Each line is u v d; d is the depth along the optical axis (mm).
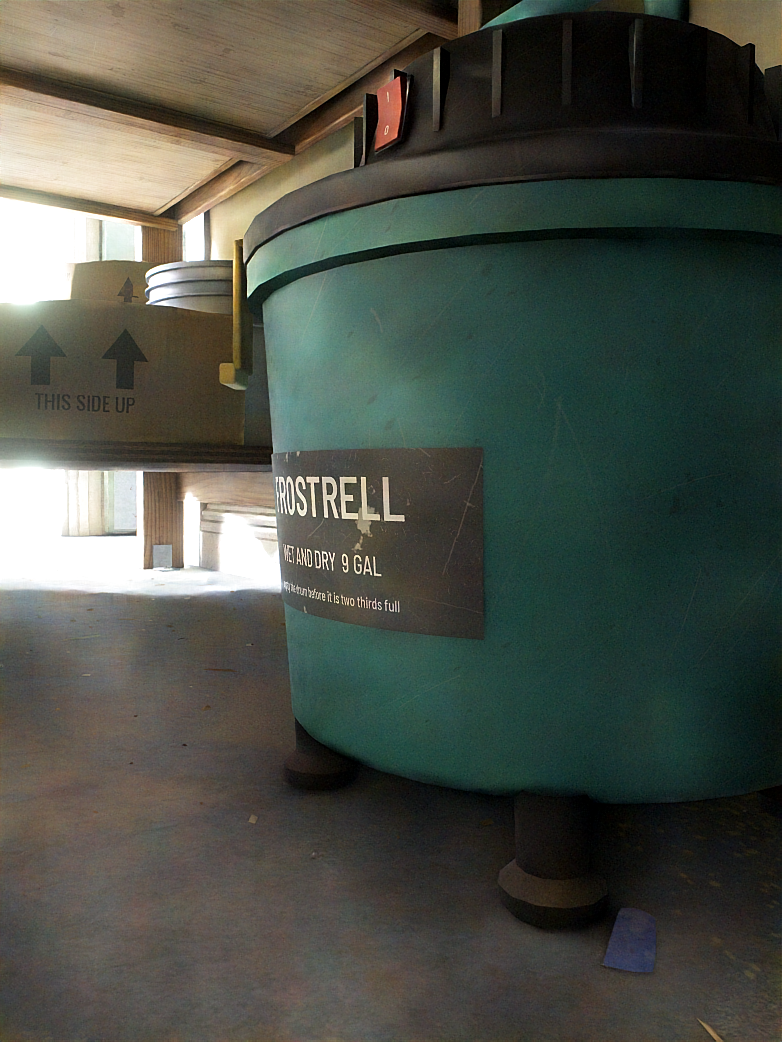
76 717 682
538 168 331
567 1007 312
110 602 1314
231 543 1730
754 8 819
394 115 429
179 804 502
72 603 1302
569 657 360
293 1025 300
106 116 1226
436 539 371
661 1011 310
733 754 373
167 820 479
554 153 329
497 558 362
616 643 358
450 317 357
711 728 367
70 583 1548
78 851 438
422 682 383
